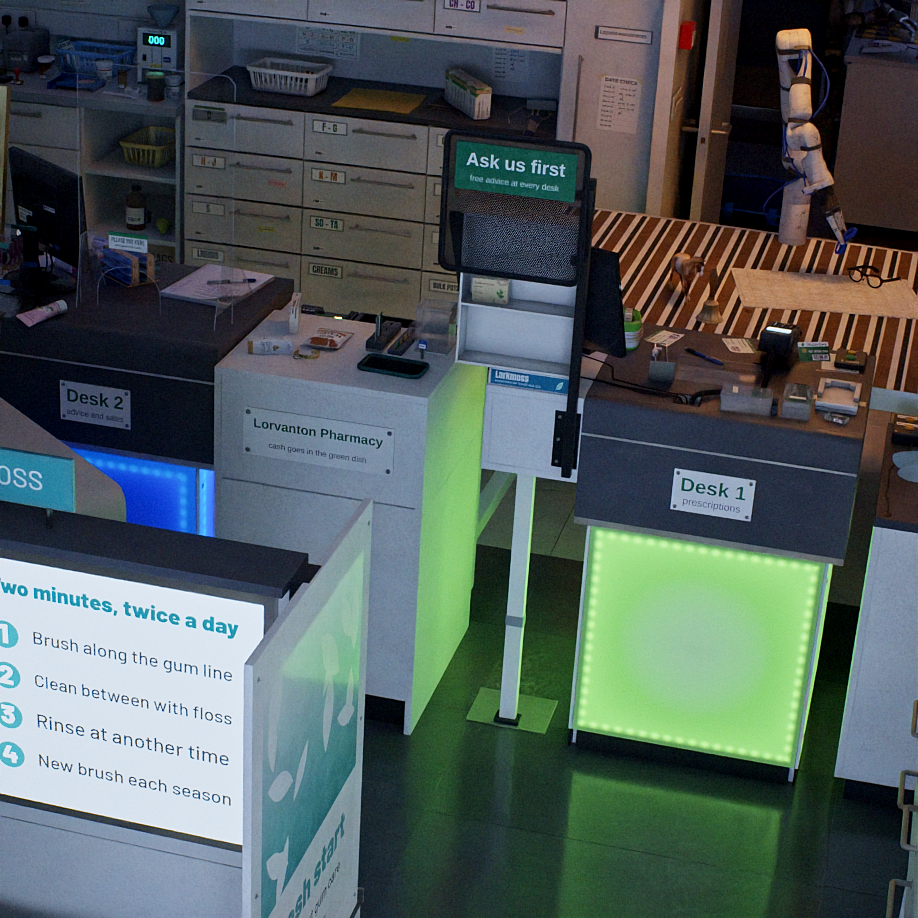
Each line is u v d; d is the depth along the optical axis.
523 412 4.830
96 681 3.465
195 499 5.134
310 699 3.391
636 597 4.959
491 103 7.521
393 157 7.333
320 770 3.532
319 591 3.344
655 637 4.989
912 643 4.772
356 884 3.953
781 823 4.908
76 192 5.099
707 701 5.023
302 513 5.021
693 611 4.933
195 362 4.965
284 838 3.361
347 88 7.622
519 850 4.746
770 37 11.738
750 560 4.839
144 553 3.354
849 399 4.848
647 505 4.842
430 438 4.895
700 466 4.765
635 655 5.024
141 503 5.182
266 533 5.071
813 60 11.726
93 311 5.150
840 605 6.008
